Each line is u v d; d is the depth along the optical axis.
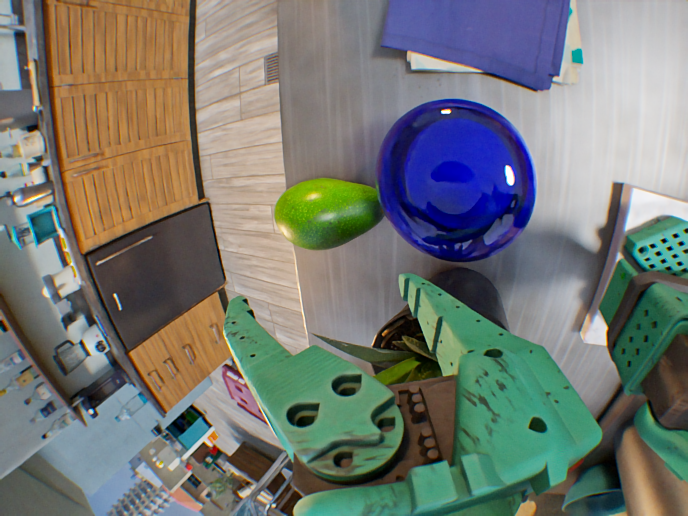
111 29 0.618
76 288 0.968
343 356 0.324
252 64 1.038
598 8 0.083
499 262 0.202
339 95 0.202
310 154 0.236
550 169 0.156
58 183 0.643
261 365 0.069
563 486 0.261
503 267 0.202
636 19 0.072
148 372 1.180
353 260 0.262
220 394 2.905
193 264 1.442
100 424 1.468
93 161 0.787
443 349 0.086
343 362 0.053
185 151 1.264
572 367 0.199
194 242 1.429
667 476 0.096
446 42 0.139
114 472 1.442
